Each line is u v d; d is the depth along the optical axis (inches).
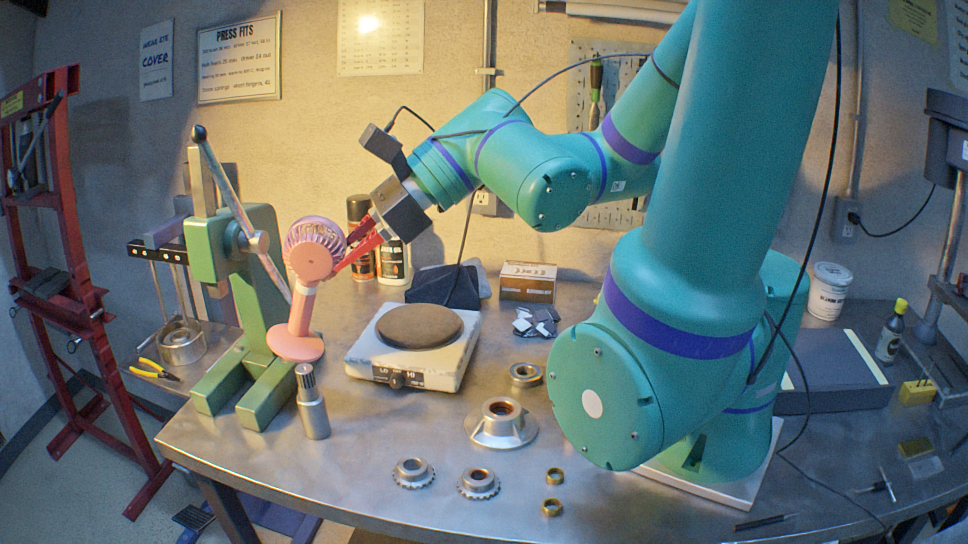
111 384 50.67
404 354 34.05
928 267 43.39
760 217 14.50
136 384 70.25
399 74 45.88
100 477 54.13
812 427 28.33
